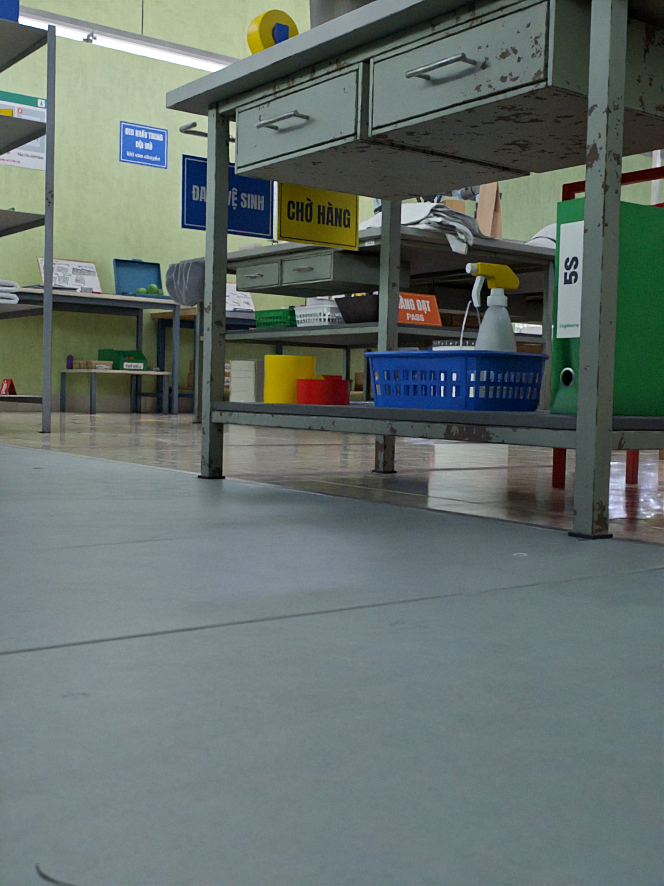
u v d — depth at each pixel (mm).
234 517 1536
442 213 4512
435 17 1634
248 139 2056
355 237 2583
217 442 2187
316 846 430
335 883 398
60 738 554
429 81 1643
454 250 4519
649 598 989
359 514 1615
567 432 1431
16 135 4285
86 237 7730
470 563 1169
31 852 418
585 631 842
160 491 1895
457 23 1595
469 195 5487
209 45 8259
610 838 446
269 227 2432
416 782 504
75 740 552
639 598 988
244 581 1023
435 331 4659
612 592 1015
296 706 621
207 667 703
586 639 814
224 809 466
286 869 409
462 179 2090
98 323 7820
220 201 2163
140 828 444
